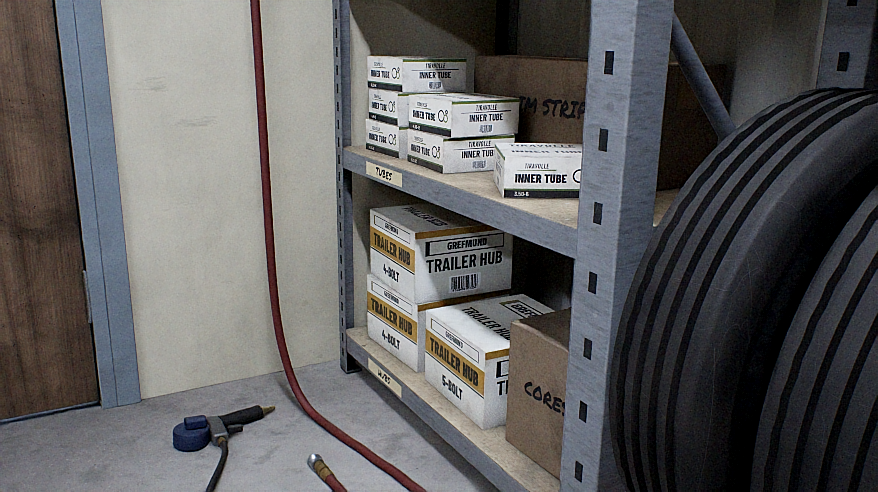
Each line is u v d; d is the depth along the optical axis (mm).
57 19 1374
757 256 607
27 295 1475
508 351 1310
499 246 1572
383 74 1523
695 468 638
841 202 628
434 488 1330
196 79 1529
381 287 1642
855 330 517
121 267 1534
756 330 614
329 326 1818
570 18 1611
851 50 898
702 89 793
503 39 1804
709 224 644
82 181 1460
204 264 1630
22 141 1407
